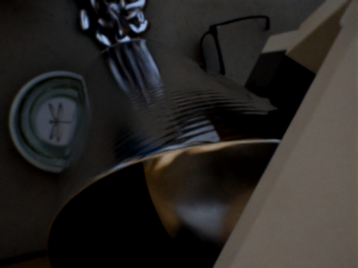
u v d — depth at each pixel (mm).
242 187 75
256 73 89
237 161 72
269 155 70
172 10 435
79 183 91
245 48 508
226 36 487
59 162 345
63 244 141
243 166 72
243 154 71
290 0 563
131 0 377
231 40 492
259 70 88
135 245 202
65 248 142
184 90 114
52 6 353
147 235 216
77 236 164
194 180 76
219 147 71
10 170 334
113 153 89
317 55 75
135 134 91
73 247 153
